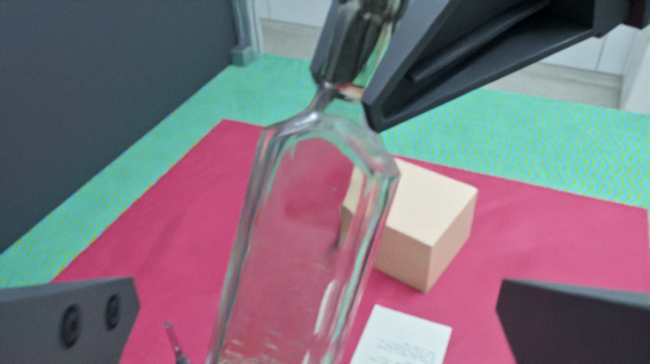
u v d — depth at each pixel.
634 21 0.167
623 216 0.742
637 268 0.667
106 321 0.115
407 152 0.886
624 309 0.079
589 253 0.691
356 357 0.586
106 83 0.848
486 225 0.741
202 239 0.745
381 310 0.635
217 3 1.074
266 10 3.088
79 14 0.770
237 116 1.001
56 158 0.790
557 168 0.834
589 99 2.356
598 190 0.788
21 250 0.745
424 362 0.578
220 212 0.788
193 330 0.625
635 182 0.799
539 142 0.891
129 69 0.888
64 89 0.776
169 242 0.743
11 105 0.702
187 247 0.734
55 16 0.734
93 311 0.108
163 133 0.967
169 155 0.911
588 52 2.410
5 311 0.078
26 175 0.748
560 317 0.100
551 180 0.812
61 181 0.809
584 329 0.091
